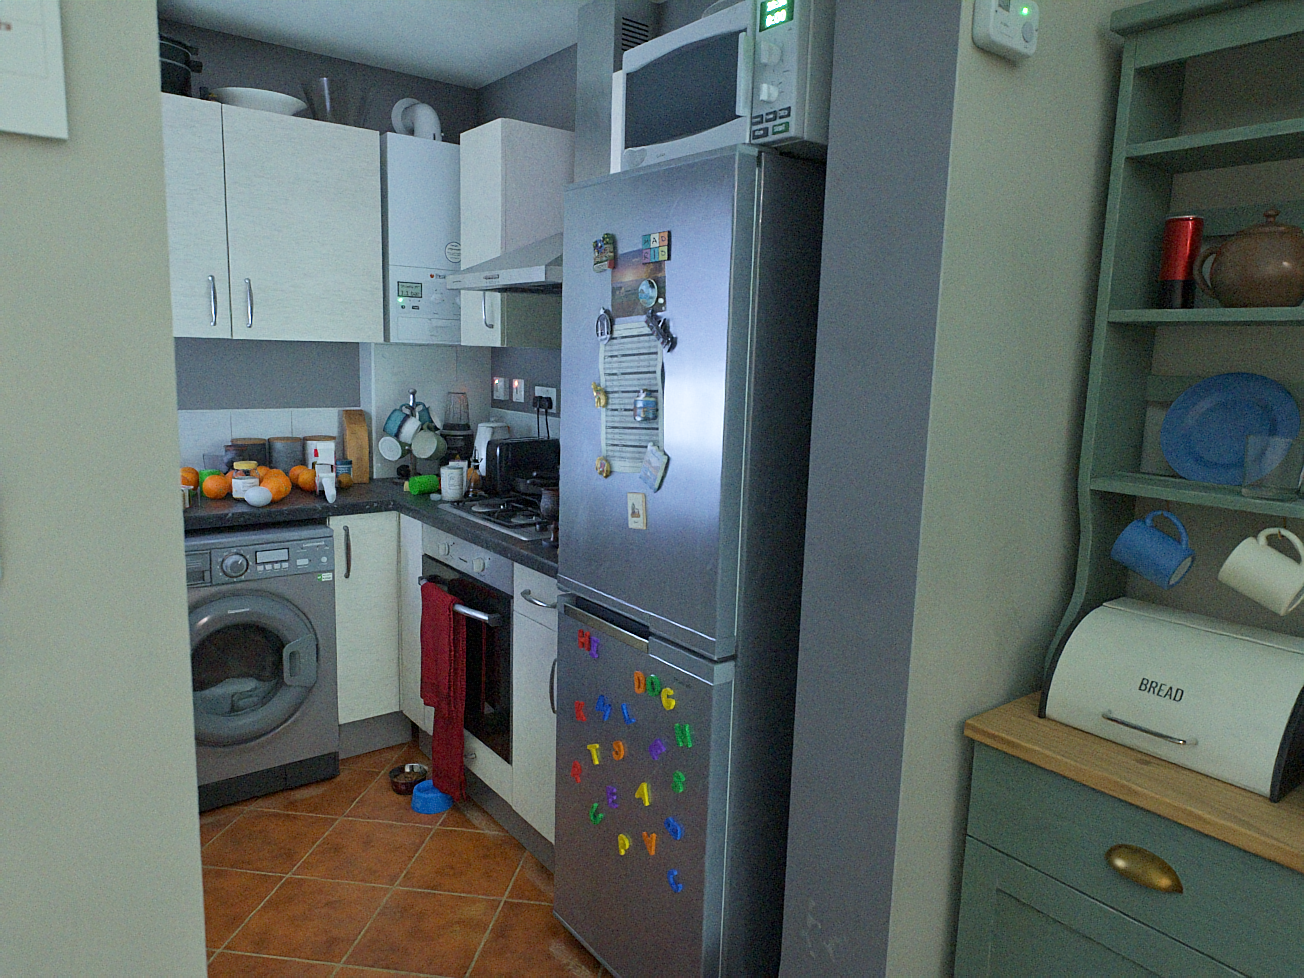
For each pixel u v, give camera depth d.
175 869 0.721
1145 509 1.612
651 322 1.663
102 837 0.685
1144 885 1.187
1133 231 1.456
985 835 1.406
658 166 1.628
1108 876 1.252
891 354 1.324
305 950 2.072
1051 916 1.326
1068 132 1.396
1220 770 1.217
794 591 1.706
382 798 2.772
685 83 1.663
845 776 1.455
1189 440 1.481
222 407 3.119
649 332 1.685
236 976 1.981
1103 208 1.496
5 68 0.578
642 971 1.856
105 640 0.667
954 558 1.365
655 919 1.805
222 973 1.989
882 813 1.399
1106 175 1.487
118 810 0.689
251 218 2.801
